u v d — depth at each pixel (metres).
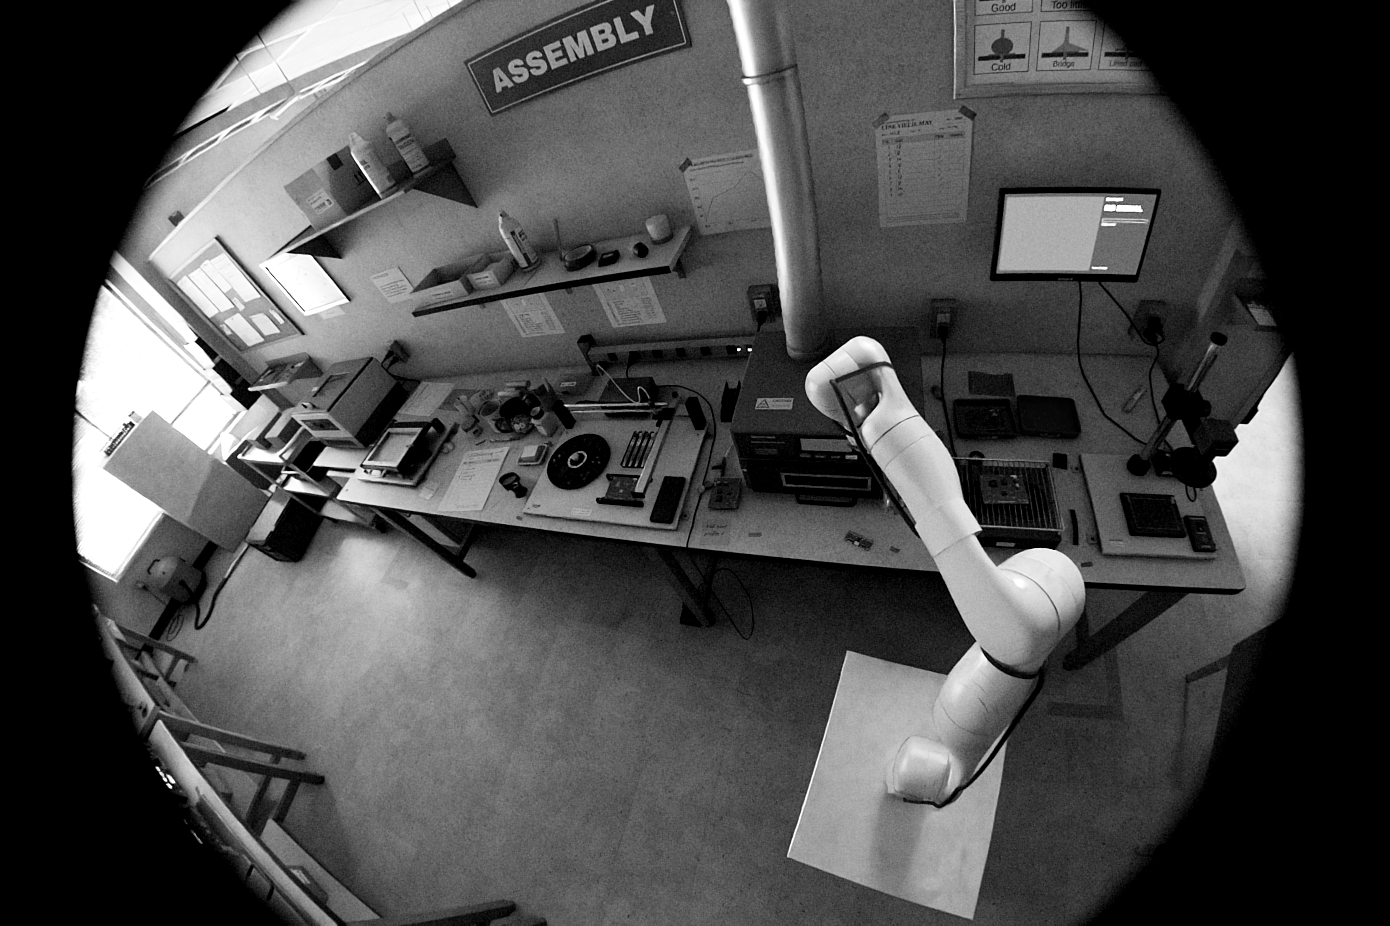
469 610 2.403
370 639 2.469
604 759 1.758
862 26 0.778
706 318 1.540
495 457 1.677
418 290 1.531
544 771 1.783
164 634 3.150
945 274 1.180
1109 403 1.094
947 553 0.432
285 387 2.822
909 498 0.470
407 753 1.975
